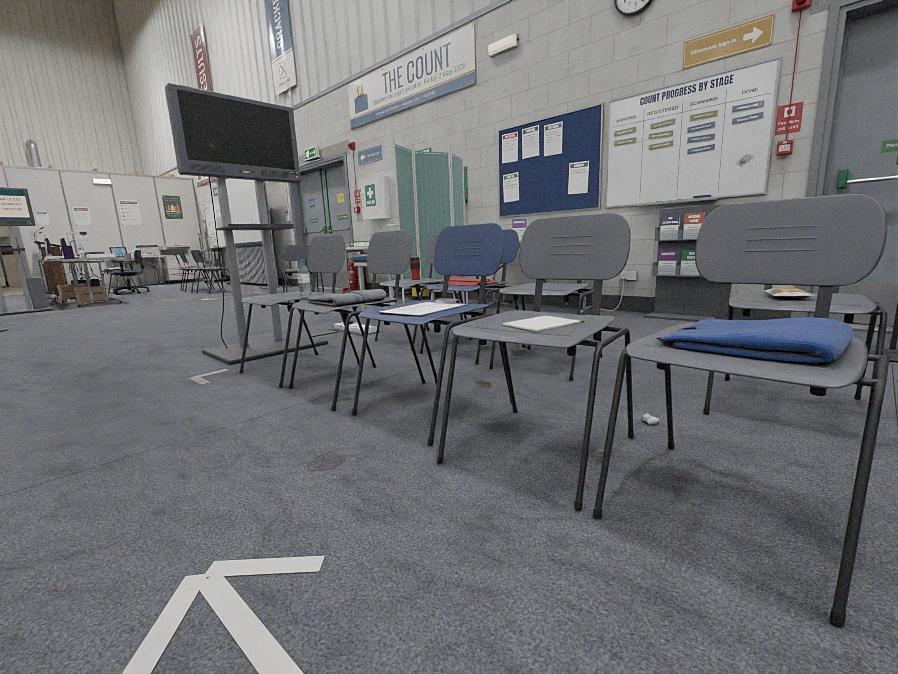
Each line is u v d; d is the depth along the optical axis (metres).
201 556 1.041
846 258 1.063
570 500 1.204
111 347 3.521
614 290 4.297
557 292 2.232
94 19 13.641
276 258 9.197
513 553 1.009
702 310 3.709
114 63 14.110
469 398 2.029
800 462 1.352
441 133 5.465
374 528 1.119
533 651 0.766
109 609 0.895
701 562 0.957
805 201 1.125
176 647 0.802
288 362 2.819
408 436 1.651
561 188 4.475
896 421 1.609
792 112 3.153
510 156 4.820
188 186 11.689
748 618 0.814
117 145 14.409
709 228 1.278
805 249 1.119
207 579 0.964
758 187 3.357
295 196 8.318
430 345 3.133
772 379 0.830
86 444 1.697
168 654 0.789
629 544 1.023
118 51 14.173
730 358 0.917
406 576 0.952
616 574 0.933
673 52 3.595
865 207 1.044
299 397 2.139
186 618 0.865
